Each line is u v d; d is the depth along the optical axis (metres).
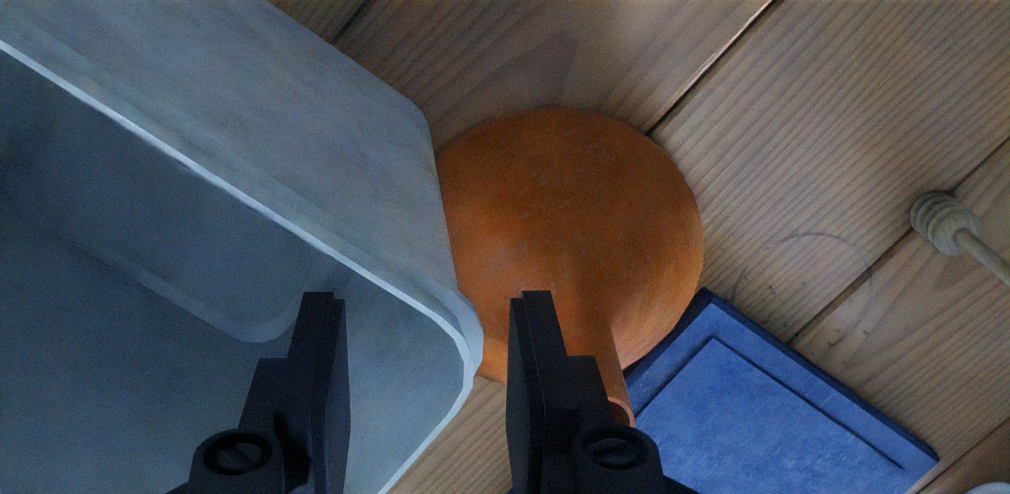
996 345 0.438
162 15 0.258
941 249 0.386
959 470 0.468
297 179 0.222
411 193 0.271
